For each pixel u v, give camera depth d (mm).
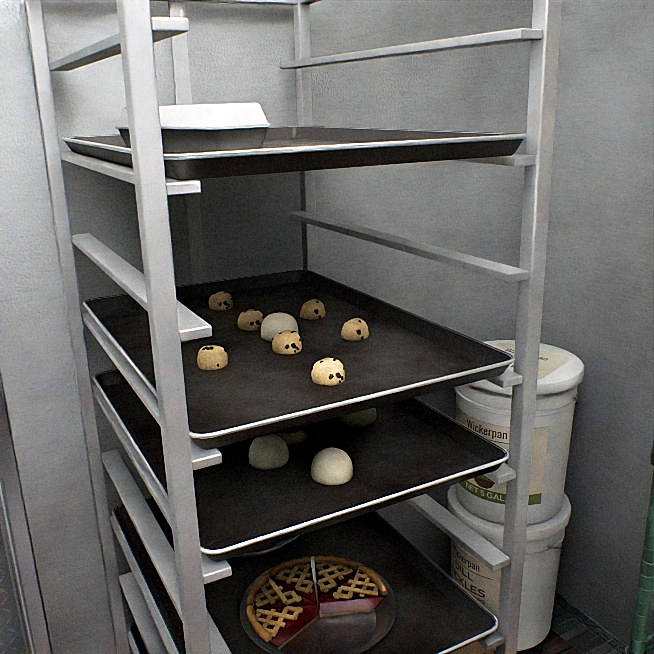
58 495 1436
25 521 1413
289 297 1379
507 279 909
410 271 1711
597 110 1613
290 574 1205
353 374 982
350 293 1335
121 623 1513
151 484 1002
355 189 1581
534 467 1600
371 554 1311
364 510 903
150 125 644
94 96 1275
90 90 1269
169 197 1388
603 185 1635
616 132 1578
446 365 1005
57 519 1448
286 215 1517
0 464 1360
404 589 1213
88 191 1313
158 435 1147
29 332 1327
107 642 1578
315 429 1129
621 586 1788
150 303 695
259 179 1467
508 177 1781
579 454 1845
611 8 1533
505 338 1920
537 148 872
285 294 1401
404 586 1221
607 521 1796
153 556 1082
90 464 1389
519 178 1799
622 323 1653
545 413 1554
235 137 1026
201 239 1398
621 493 1740
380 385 941
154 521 1174
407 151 794
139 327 1218
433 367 999
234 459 1063
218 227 1452
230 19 1354
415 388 886
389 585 1176
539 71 848
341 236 1595
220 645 899
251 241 1495
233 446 1087
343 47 1480
